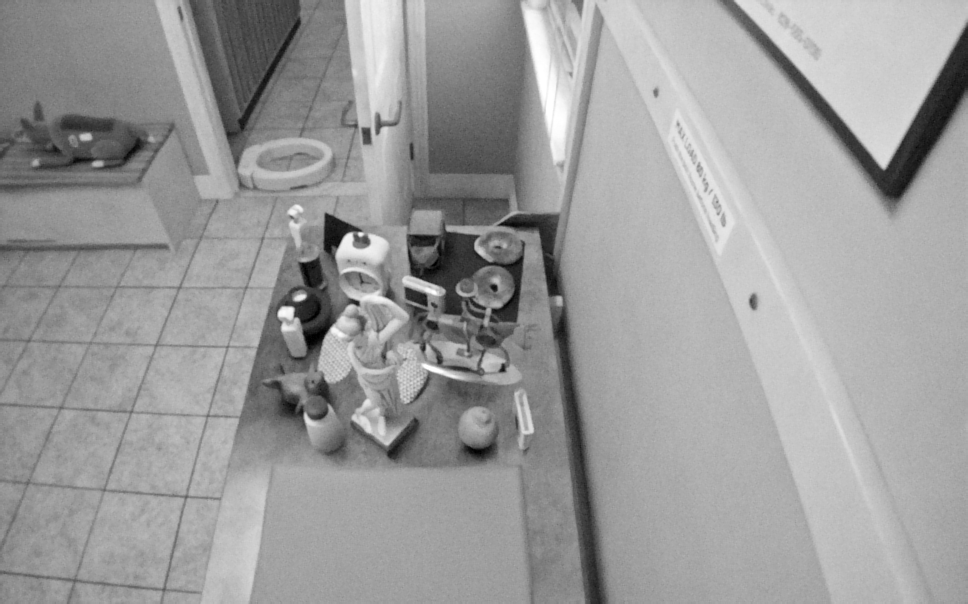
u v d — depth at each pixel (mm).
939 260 269
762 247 438
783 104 425
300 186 2791
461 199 2781
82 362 2009
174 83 2227
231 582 778
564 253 1400
